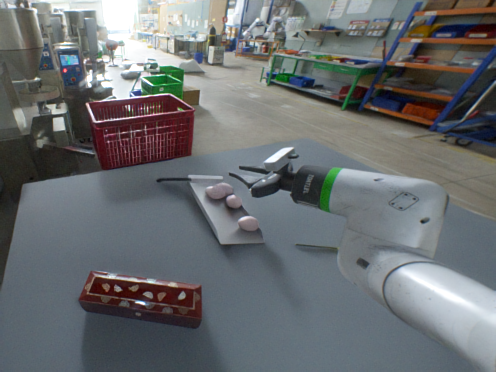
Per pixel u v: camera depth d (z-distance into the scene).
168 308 0.616
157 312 0.613
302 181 0.493
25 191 1.170
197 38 9.178
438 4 3.210
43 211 1.044
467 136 2.991
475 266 0.782
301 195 0.496
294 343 0.605
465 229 0.909
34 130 2.244
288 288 0.723
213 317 0.658
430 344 0.607
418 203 0.382
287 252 0.832
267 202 1.058
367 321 0.647
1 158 1.878
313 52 5.277
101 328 0.642
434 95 3.339
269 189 0.537
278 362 0.574
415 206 0.383
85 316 0.669
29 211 1.046
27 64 2.007
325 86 5.103
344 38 4.662
